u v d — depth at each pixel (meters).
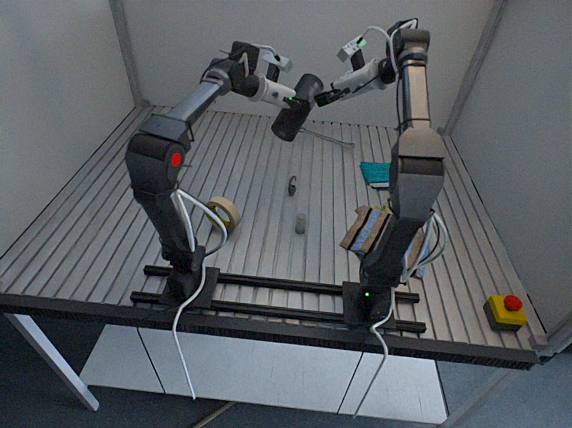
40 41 1.056
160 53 1.526
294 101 0.914
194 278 0.873
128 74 1.570
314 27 1.405
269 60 0.903
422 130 0.628
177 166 0.639
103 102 1.411
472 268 1.058
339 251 1.078
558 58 0.975
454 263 1.069
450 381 1.715
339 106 1.615
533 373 1.768
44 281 0.942
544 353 0.883
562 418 1.622
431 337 0.886
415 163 0.616
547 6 1.044
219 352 1.519
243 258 1.037
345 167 1.405
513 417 1.613
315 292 0.964
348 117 1.648
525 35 1.138
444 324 0.915
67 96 1.197
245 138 1.522
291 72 1.531
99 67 1.361
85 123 1.309
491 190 1.243
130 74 1.576
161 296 0.897
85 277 0.960
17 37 0.974
